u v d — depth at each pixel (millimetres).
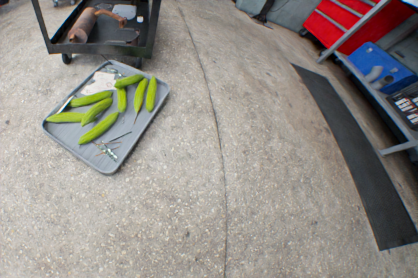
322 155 573
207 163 581
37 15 518
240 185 536
